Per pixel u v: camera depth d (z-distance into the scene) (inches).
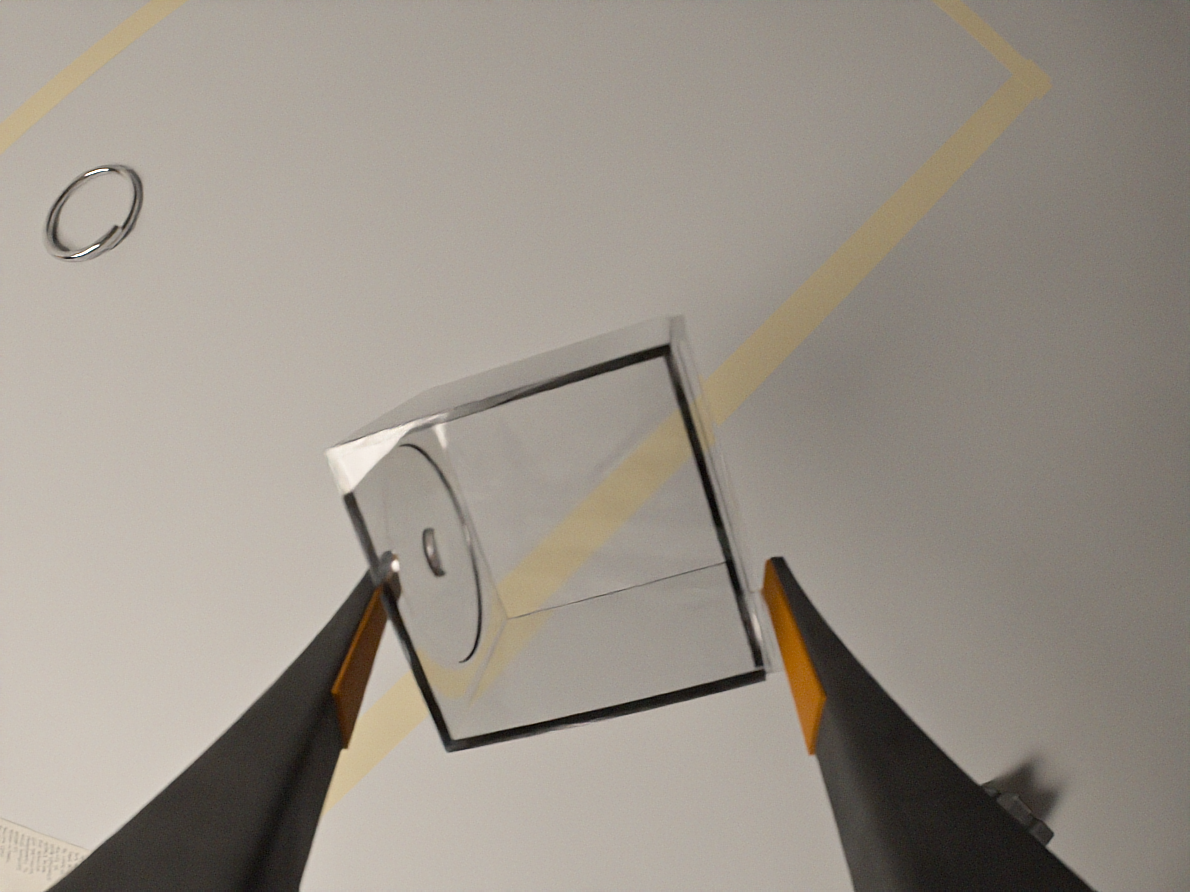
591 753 17.24
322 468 17.80
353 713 6.41
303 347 18.27
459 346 18.65
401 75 19.88
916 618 18.56
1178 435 20.38
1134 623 19.15
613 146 20.06
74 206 18.32
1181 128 22.77
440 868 16.41
